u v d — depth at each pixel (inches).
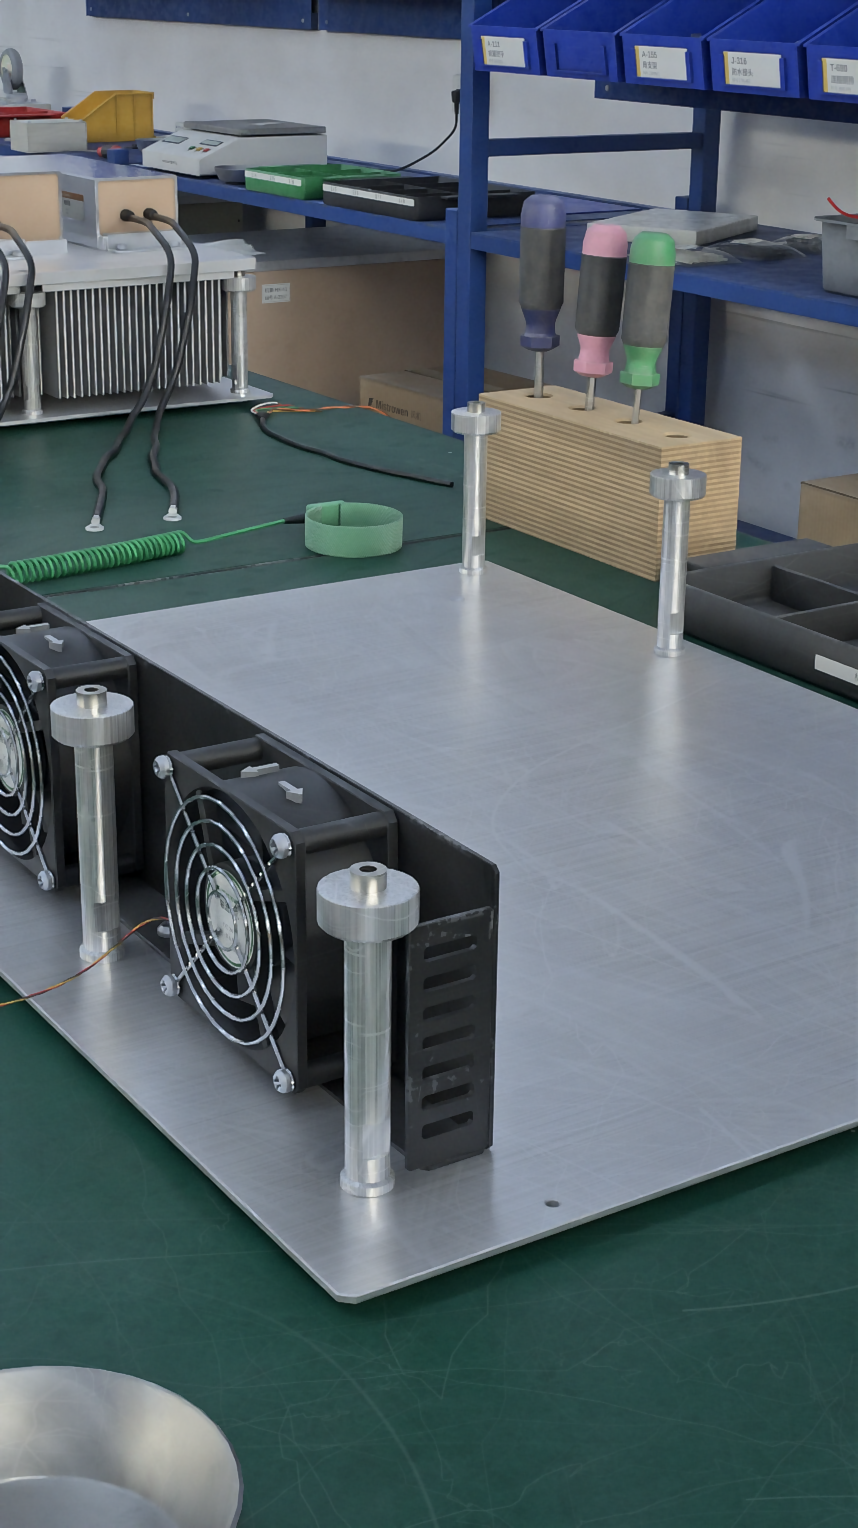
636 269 53.96
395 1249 25.02
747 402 171.60
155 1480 20.85
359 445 68.16
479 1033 26.42
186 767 28.99
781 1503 21.53
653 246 53.68
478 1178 26.51
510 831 37.09
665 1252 25.74
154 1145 27.90
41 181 72.13
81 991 31.13
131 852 34.52
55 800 33.35
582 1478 21.86
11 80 262.64
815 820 37.76
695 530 53.82
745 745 41.33
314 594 50.70
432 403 171.04
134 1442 21.01
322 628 48.14
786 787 39.25
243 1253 25.60
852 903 34.43
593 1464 22.07
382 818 27.43
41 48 271.24
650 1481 21.83
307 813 27.92
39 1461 21.18
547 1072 29.06
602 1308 24.65
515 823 37.43
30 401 69.87
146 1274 25.16
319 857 27.59
